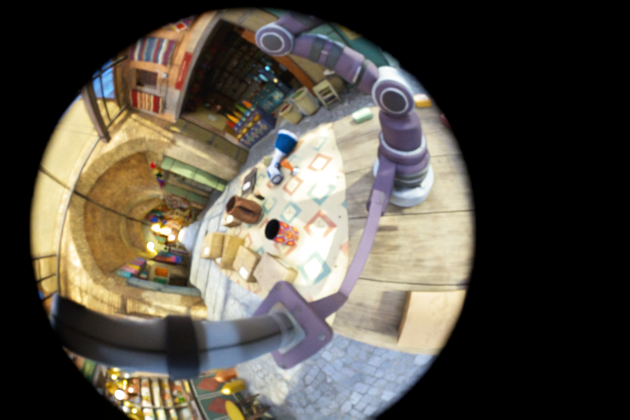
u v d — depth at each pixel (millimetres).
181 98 1649
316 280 346
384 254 206
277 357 70
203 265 4030
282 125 2322
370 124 249
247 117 2592
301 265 407
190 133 2411
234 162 3523
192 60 813
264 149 2684
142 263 4231
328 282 312
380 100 62
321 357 688
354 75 55
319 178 428
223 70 1899
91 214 2324
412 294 98
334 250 327
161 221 9298
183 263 7549
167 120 2237
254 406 686
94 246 2321
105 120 1109
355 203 300
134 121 1685
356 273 160
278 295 93
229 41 954
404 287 142
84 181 1226
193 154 2858
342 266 293
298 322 71
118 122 1394
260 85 2315
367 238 158
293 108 1589
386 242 208
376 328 159
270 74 1580
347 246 296
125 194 4538
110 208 3688
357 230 282
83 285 1064
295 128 1894
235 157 3177
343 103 1041
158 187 5664
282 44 51
